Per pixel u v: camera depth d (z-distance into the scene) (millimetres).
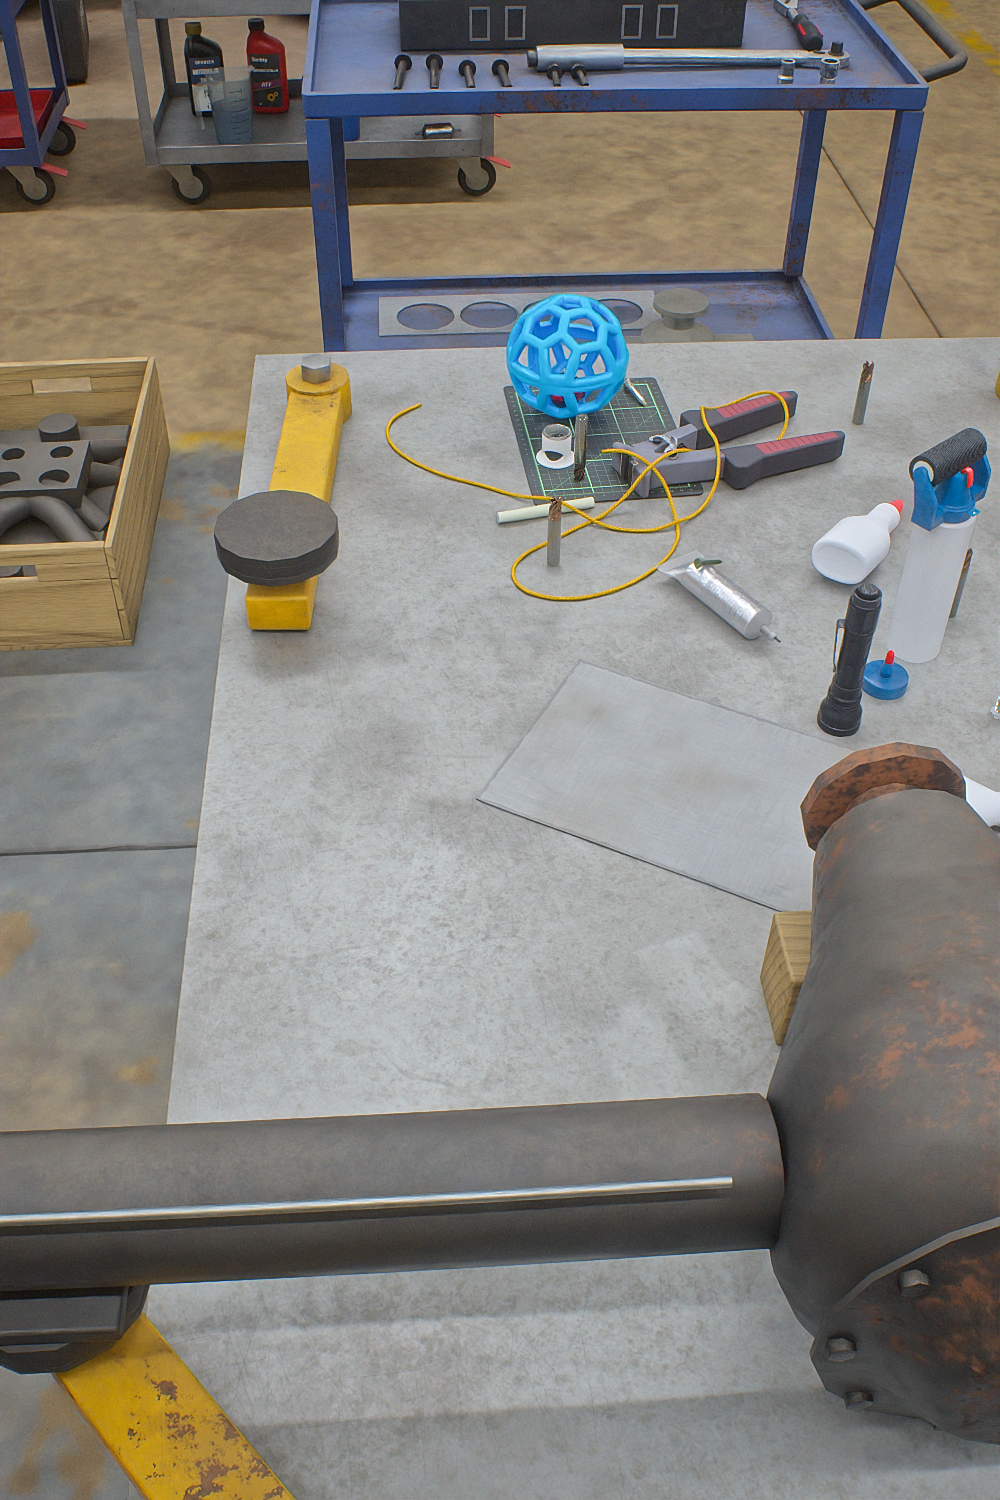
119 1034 1771
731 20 2058
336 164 2395
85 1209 689
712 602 1294
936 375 1635
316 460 1418
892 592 1336
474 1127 722
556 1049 967
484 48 2065
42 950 1866
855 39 2124
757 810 1128
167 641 2327
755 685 1239
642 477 1421
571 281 2595
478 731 1195
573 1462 770
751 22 2177
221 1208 676
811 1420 787
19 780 2094
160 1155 706
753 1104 733
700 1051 966
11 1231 687
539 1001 996
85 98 4164
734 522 1417
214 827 1114
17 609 2250
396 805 1132
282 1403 793
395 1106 934
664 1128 719
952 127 4027
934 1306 636
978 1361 630
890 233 2058
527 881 1076
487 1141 713
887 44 2043
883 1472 766
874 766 899
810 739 1188
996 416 1570
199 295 3223
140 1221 690
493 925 1045
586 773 1157
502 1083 947
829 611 1315
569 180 3708
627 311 2531
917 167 3803
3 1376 1458
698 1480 763
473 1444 777
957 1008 675
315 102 1876
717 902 1061
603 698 1224
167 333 3091
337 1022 982
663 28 2060
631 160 3812
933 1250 618
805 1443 777
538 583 1343
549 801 1134
